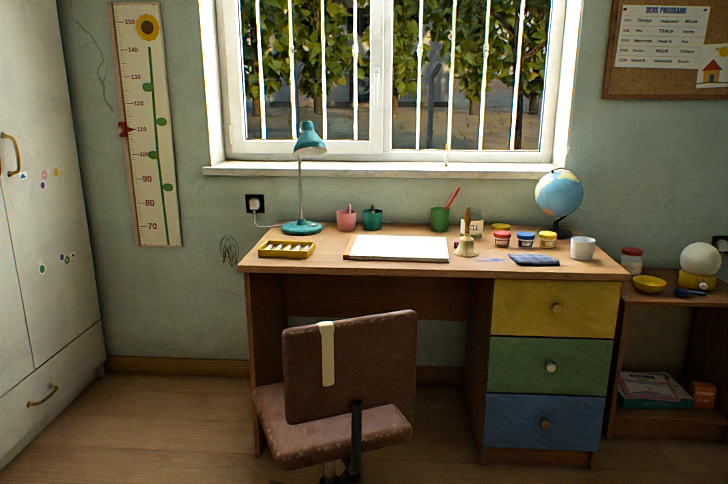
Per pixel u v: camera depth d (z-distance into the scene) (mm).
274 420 1479
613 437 2091
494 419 1863
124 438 2084
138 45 2133
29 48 1948
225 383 2465
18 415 1928
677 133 2103
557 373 1800
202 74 2161
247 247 2346
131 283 2429
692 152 2118
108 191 2319
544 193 2006
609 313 1732
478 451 1971
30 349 1984
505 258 1813
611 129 2115
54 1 2082
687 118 2085
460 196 2225
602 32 2023
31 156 1970
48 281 2079
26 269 1955
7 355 1868
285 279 2308
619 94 2063
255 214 2288
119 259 2401
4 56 1827
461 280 2258
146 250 2381
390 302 2305
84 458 1973
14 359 1902
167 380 2489
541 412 1843
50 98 2070
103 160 2284
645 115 2092
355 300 2313
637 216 2199
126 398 2348
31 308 1985
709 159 2121
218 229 2333
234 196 2288
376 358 1307
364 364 1299
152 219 2325
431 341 2409
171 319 2465
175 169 2269
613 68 2038
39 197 2018
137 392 2394
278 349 2245
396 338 1313
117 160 2280
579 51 2046
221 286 2404
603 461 1959
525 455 1936
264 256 1826
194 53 2141
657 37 1999
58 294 2141
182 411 2256
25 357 1958
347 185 2244
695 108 2074
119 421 2189
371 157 2395
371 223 2139
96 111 2229
